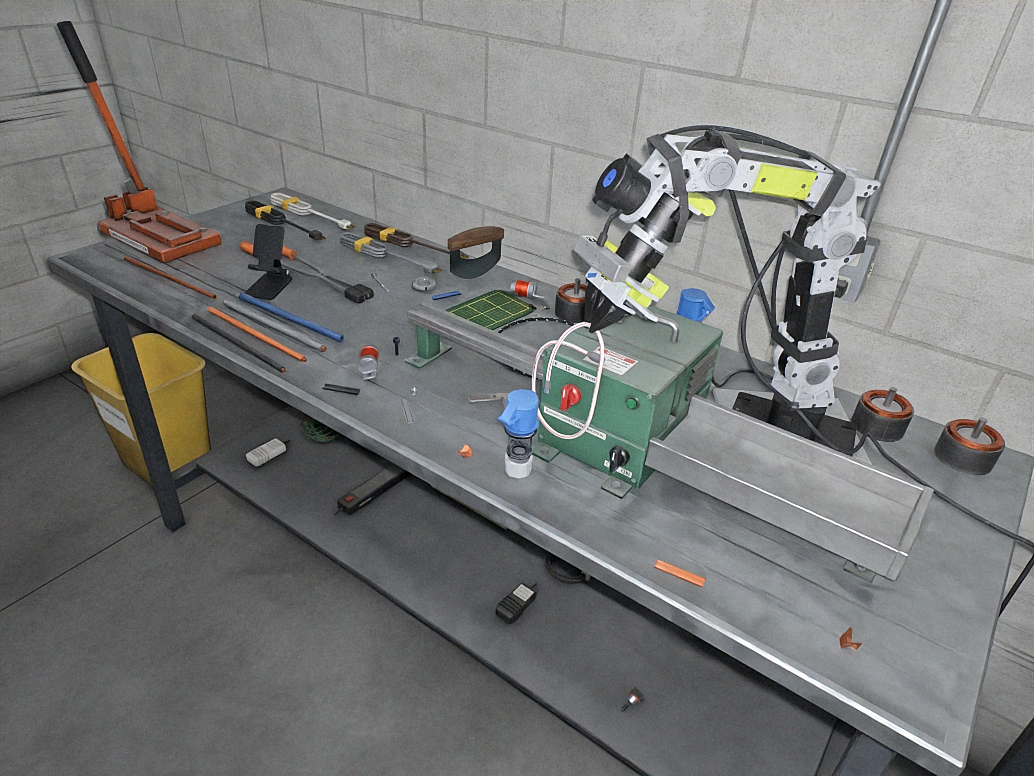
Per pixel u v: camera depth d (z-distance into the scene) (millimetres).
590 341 1192
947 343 1388
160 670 1887
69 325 2893
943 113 1235
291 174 2319
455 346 1524
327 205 2130
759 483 1119
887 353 1460
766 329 1589
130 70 2590
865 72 1274
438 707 1834
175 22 2326
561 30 1568
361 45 1915
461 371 1447
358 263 1825
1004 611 1558
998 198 1243
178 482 2218
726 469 1083
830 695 907
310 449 2313
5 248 2615
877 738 894
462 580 1910
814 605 1011
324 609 2059
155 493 2207
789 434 1161
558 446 1248
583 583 1920
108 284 1670
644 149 1573
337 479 2205
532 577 1929
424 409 1338
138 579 2119
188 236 1798
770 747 1583
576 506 1147
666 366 1140
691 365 1164
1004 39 1151
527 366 1300
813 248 1073
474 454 1239
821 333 1160
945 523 1158
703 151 975
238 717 1793
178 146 2625
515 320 1626
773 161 1014
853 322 1472
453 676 1906
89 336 2973
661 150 974
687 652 1764
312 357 1463
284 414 2455
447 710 1829
